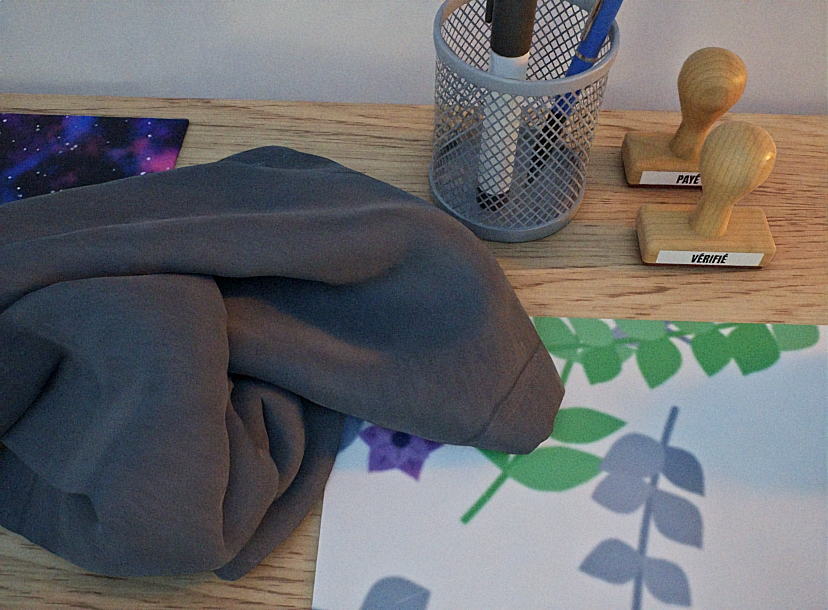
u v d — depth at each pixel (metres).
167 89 0.496
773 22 0.446
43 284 0.309
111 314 0.293
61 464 0.293
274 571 0.303
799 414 0.345
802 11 0.440
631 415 0.344
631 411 0.345
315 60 0.475
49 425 0.313
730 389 0.353
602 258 0.401
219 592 0.298
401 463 0.330
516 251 0.403
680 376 0.357
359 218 0.337
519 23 0.329
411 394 0.313
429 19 0.452
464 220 0.404
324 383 0.313
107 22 0.460
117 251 0.311
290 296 0.360
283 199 0.370
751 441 0.337
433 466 0.329
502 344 0.327
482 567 0.303
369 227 0.334
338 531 0.312
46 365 0.316
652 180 0.424
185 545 0.269
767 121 0.467
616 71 0.474
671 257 0.388
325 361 0.317
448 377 0.316
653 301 0.384
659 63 0.469
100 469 0.265
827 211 0.422
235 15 0.454
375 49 0.468
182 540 0.268
